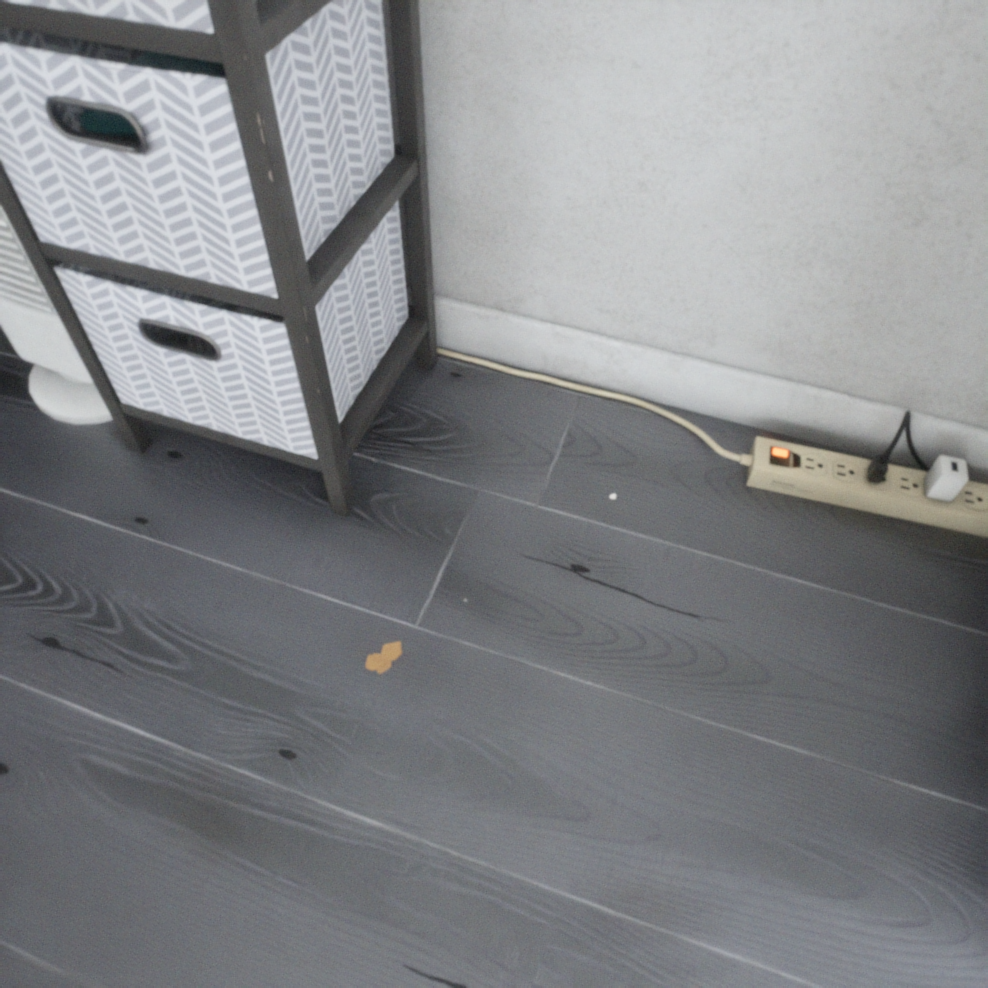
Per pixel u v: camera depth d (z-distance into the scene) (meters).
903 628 0.813
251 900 0.646
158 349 0.767
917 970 0.621
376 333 0.884
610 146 0.779
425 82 0.792
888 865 0.670
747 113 0.712
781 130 0.713
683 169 0.772
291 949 0.624
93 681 0.761
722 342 0.913
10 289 0.848
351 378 0.852
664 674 0.778
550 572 0.848
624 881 0.660
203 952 0.621
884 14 0.618
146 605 0.814
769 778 0.716
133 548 0.857
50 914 0.635
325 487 0.914
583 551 0.866
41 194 0.656
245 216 0.600
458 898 0.650
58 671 0.767
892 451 0.940
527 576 0.845
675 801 0.702
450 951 0.626
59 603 0.813
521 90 0.766
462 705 0.754
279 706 0.750
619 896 0.653
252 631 0.798
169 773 0.709
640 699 0.762
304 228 0.668
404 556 0.857
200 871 0.659
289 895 0.649
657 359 0.955
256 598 0.822
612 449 0.958
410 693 0.761
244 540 0.866
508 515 0.894
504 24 0.723
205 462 0.934
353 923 0.637
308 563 0.850
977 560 0.867
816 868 0.669
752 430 0.982
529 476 0.930
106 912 0.637
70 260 0.709
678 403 0.998
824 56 0.655
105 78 0.544
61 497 0.898
